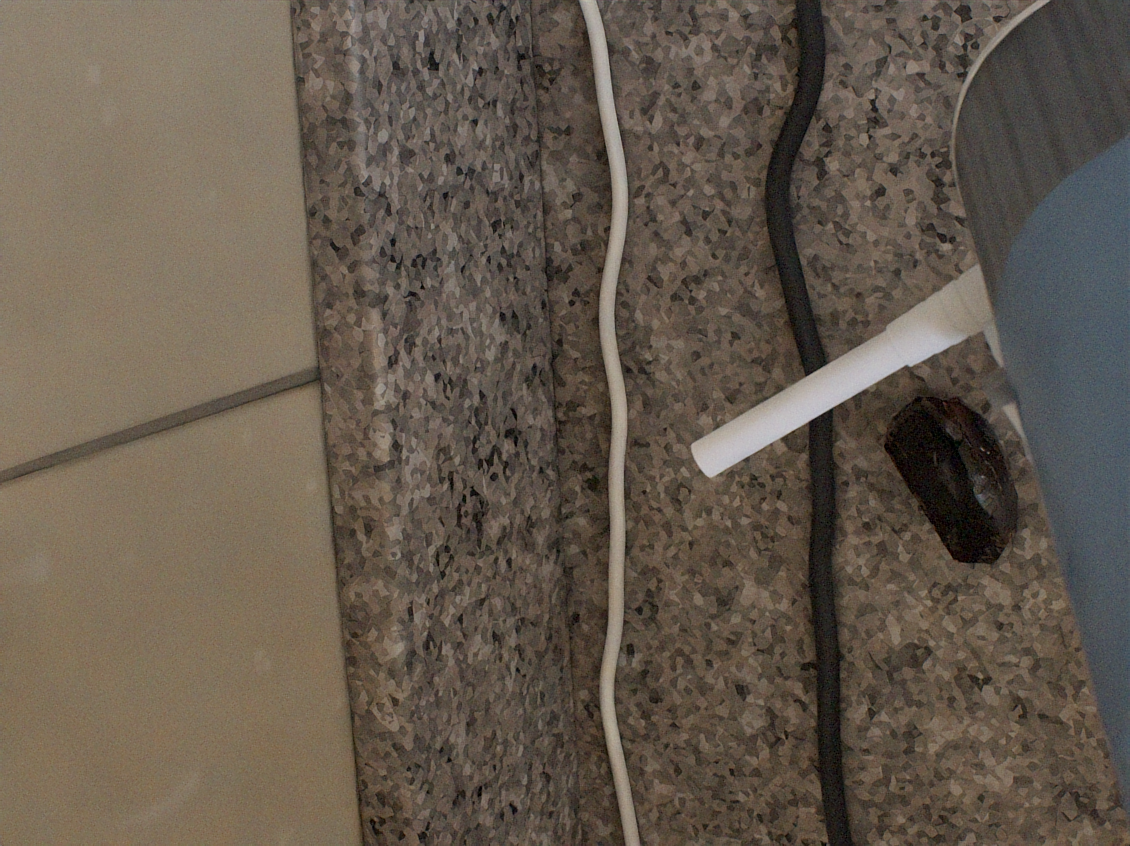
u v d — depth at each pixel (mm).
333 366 529
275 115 511
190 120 484
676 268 569
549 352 592
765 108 545
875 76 527
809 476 563
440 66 536
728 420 572
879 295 540
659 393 581
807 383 273
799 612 574
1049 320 175
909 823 570
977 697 551
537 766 601
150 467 481
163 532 486
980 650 548
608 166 573
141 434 481
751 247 556
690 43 552
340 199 516
